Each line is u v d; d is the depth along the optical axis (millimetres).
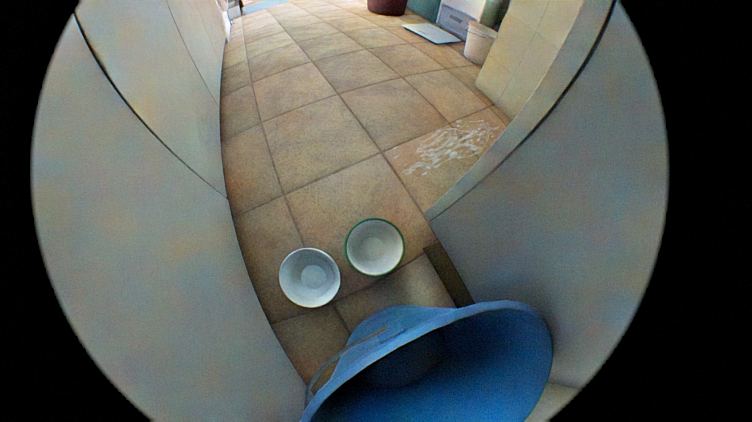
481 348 169
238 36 981
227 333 127
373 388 211
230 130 536
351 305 321
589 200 60
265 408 75
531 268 122
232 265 226
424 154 491
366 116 553
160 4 131
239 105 593
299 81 644
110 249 51
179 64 230
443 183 450
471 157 488
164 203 138
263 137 518
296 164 475
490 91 610
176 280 108
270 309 309
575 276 68
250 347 142
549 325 85
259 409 68
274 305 314
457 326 235
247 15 1312
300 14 1122
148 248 92
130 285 55
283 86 633
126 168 92
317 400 73
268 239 384
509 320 125
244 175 459
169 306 82
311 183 451
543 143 92
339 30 902
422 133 526
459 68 733
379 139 512
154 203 122
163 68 174
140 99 121
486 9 643
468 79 691
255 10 1379
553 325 80
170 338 61
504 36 422
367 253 366
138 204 98
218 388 59
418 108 576
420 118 554
